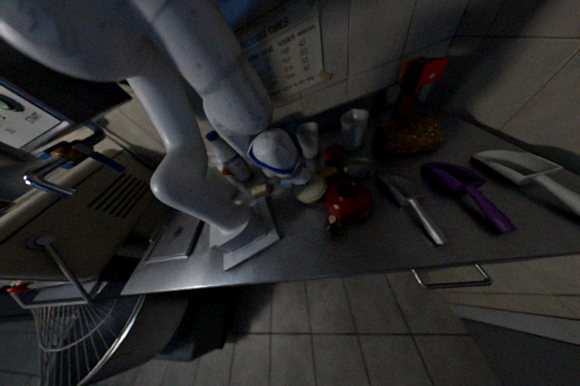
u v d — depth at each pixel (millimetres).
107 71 124
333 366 763
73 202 498
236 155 542
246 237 369
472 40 413
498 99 390
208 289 906
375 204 366
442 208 310
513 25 335
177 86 233
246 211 382
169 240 535
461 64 453
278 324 951
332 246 338
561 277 357
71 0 96
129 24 117
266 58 469
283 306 1003
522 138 364
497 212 255
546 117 321
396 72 524
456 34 447
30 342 1579
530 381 479
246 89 158
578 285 334
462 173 326
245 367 875
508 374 545
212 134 465
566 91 290
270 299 1056
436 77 391
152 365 1048
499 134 405
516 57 343
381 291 882
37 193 482
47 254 431
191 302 877
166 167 230
